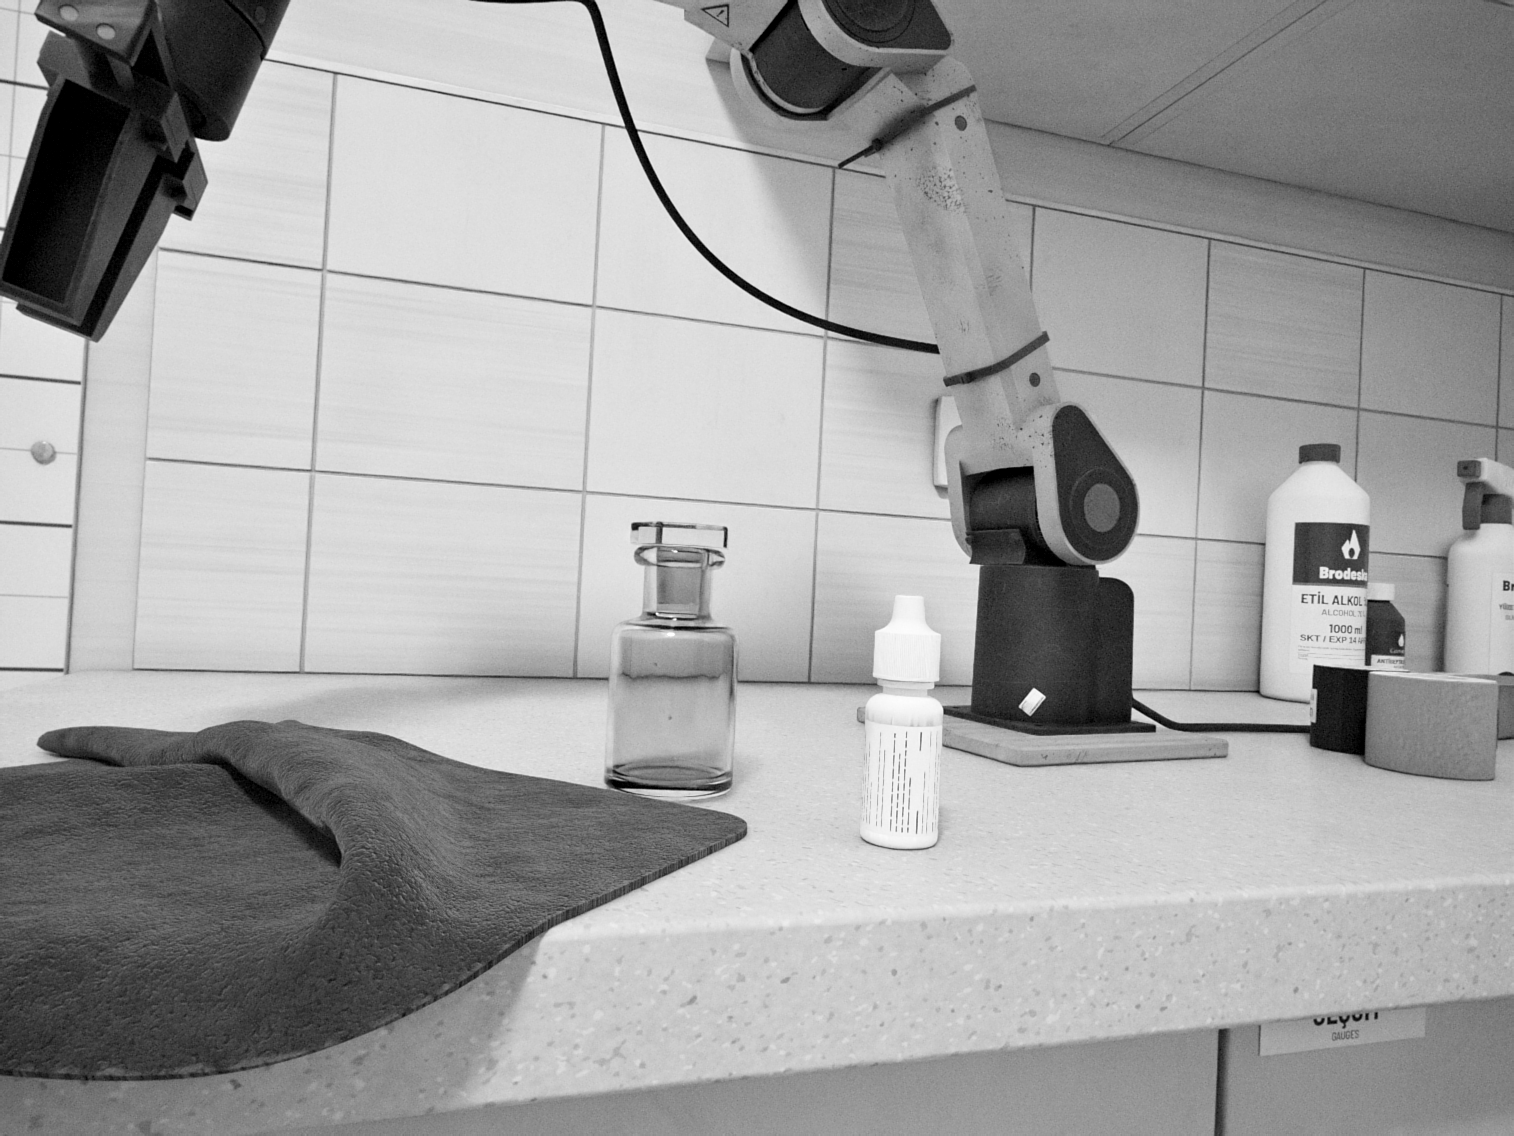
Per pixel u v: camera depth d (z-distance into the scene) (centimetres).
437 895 21.4
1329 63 74.9
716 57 78.7
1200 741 50.6
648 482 77.1
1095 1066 30.2
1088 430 50.7
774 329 80.3
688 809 32.4
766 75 49.2
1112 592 53.8
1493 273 105.4
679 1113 26.3
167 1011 17.8
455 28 73.4
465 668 73.0
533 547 74.5
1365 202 100.0
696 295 78.3
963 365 53.1
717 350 78.8
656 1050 22.0
